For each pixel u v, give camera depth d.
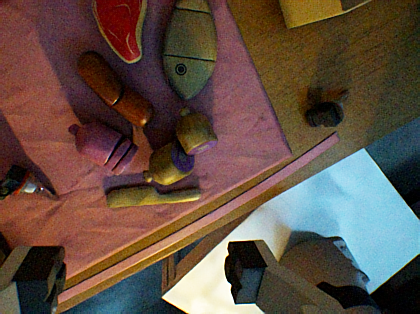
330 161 0.359
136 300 1.518
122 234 0.348
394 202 0.524
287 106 0.324
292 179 0.359
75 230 0.336
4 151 0.293
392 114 0.350
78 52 0.272
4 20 0.254
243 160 0.339
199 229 0.362
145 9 0.254
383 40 0.315
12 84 0.273
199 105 0.308
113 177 0.321
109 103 0.266
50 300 0.082
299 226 0.507
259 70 0.306
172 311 1.585
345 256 0.487
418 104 0.351
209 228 0.365
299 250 0.509
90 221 0.335
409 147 1.455
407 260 0.584
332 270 0.460
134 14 0.250
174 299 0.520
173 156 0.288
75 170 0.311
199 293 0.525
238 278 0.095
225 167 0.338
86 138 0.264
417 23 0.315
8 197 0.310
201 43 0.273
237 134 0.326
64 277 0.095
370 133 0.354
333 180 0.485
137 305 1.531
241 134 0.327
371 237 0.545
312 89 0.322
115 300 1.496
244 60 0.299
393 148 1.441
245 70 0.303
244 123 0.323
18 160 0.298
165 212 0.347
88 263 0.355
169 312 1.584
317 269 0.467
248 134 0.329
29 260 0.082
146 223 0.348
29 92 0.277
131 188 0.324
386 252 0.566
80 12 0.261
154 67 0.288
